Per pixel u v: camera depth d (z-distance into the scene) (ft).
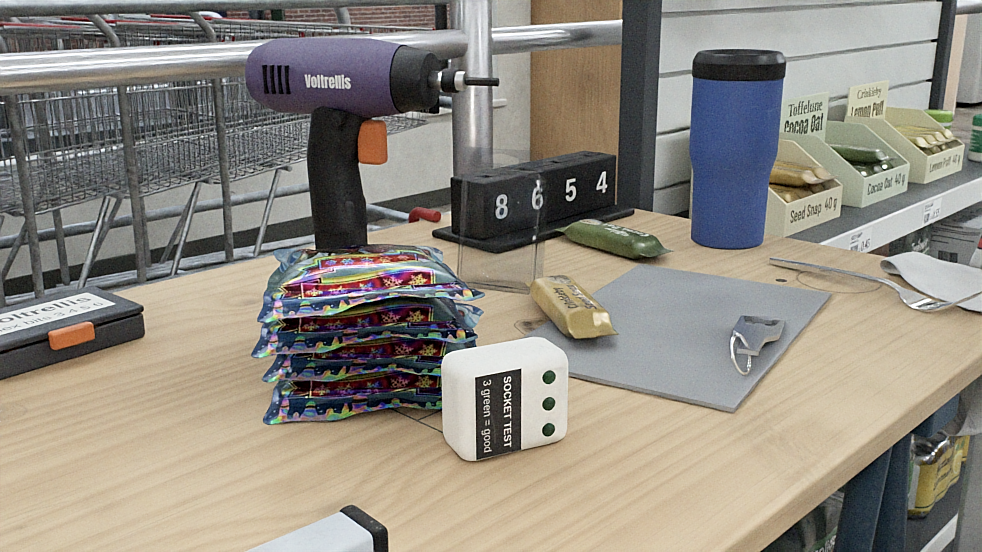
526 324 2.270
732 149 2.779
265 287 2.566
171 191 11.322
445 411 1.648
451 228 2.998
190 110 9.322
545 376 1.622
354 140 2.278
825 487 1.603
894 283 2.444
